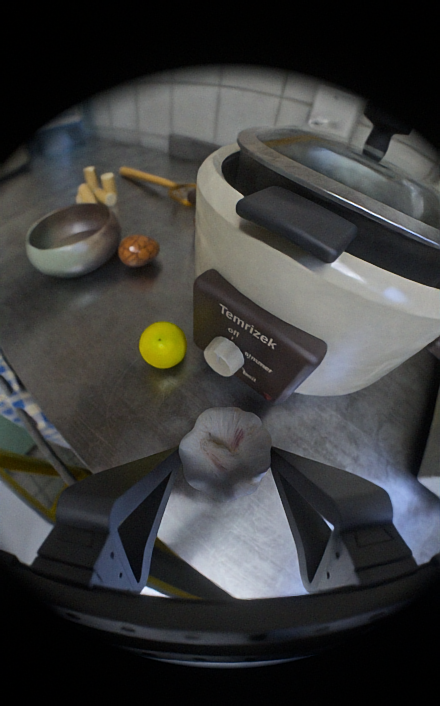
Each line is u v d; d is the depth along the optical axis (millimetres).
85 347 231
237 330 155
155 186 416
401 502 192
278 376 162
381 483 200
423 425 234
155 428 203
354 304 109
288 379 156
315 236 86
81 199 351
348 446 215
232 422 115
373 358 145
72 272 256
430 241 91
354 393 243
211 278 150
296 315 132
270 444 121
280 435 213
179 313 265
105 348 234
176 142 485
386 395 247
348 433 221
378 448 217
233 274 142
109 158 496
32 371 211
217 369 182
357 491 66
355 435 221
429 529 178
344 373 166
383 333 121
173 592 264
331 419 226
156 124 480
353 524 58
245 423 118
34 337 229
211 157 146
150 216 357
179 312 266
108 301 263
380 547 51
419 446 222
